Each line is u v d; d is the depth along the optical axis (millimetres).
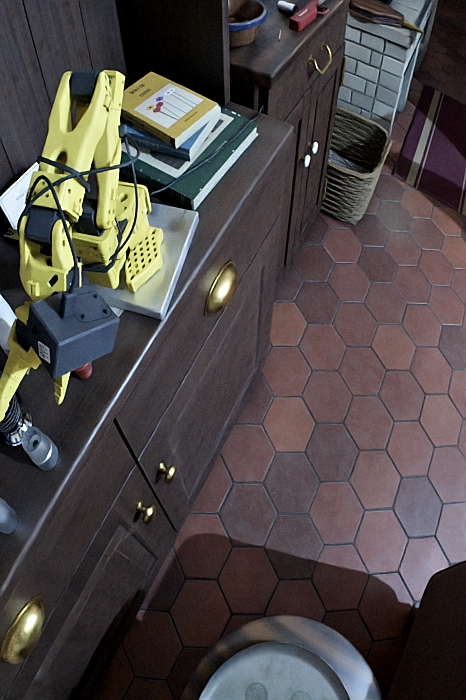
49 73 628
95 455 517
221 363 888
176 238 582
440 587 836
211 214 625
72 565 561
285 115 907
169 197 636
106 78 376
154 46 745
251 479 1254
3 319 509
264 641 668
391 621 1046
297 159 1123
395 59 1528
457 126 2061
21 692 530
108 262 477
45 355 309
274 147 696
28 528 425
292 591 1103
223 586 1118
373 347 1442
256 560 1146
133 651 1039
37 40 575
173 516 981
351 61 1649
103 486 570
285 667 643
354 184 1537
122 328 539
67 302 307
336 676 620
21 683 522
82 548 573
